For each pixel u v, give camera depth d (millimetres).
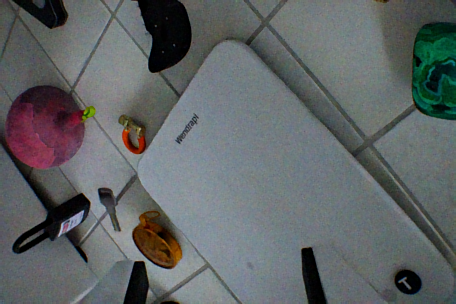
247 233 401
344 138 344
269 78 338
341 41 320
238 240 409
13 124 448
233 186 391
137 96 443
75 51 470
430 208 325
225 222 410
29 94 456
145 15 385
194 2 373
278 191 368
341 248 354
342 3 310
